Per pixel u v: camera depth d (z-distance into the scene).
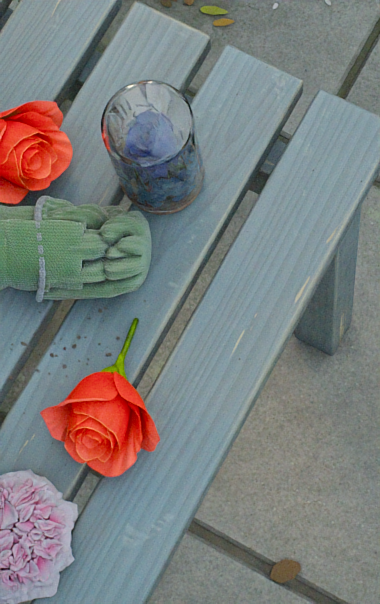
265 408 1.518
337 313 1.392
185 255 1.104
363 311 1.547
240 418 1.060
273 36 1.662
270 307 1.086
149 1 1.686
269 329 1.080
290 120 1.626
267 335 1.079
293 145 1.128
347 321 1.504
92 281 1.049
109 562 1.030
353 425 1.507
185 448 1.054
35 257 1.047
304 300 1.087
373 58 1.645
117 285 1.055
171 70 1.156
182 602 1.458
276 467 1.497
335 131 1.130
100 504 1.044
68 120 1.147
